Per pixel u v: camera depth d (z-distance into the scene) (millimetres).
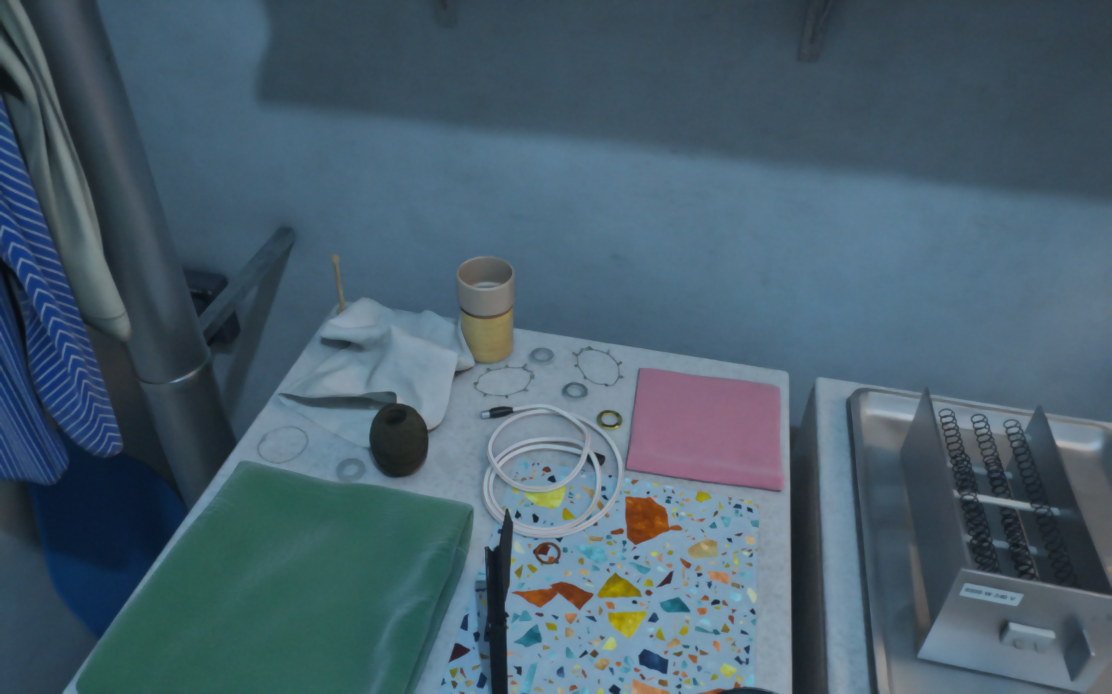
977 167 1027
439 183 1221
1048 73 943
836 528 902
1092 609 694
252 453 972
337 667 748
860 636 801
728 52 1010
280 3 1104
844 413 1041
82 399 789
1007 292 1121
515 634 796
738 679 764
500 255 1276
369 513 874
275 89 1186
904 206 1079
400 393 1035
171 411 1079
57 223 733
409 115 1163
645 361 1112
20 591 1386
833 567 862
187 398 1076
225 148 1270
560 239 1233
